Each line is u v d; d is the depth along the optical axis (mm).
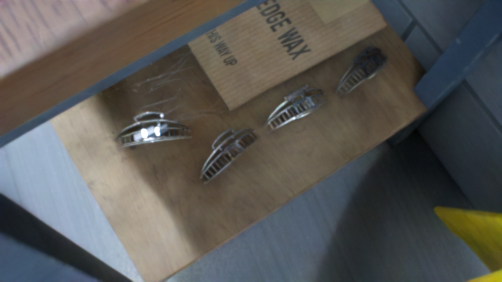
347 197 1054
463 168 1020
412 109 896
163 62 892
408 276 1018
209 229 821
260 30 898
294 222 1034
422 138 1098
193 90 881
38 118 210
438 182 1074
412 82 909
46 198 1018
